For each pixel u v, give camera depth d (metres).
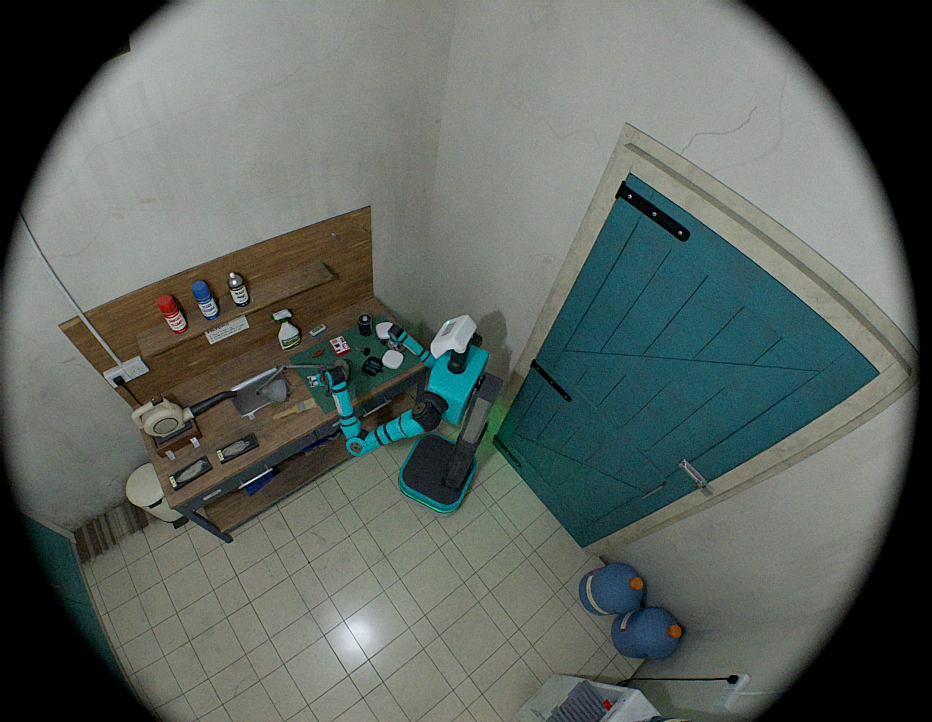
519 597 2.438
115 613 2.008
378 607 2.300
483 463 2.914
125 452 2.100
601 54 1.193
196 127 1.274
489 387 1.677
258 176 1.559
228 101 1.282
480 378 1.711
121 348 1.648
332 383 1.584
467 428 1.885
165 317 1.593
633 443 1.839
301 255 1.970
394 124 1.787
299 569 2.352
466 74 1.667
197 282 1.624
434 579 2.434
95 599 2.019
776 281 1.059
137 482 2.099
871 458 1.054
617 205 1.359
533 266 1.909
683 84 1.055
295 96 1.420
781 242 1.039
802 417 1.153
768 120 0.930
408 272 2.643
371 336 2.370
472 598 2.400
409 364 2.295
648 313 1.471
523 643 2.289
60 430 1.699
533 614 2.390
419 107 1.800
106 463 2.052
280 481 2.418
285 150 1.554
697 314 1.316
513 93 1.534
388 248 2.361
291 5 1.172
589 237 1.511
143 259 1.474
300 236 1.886
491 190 1.895
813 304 0.999
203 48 1.106
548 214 1.694
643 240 1.353
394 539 2.536
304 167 1.663
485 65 1.567
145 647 1.948
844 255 0.927
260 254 1.811
